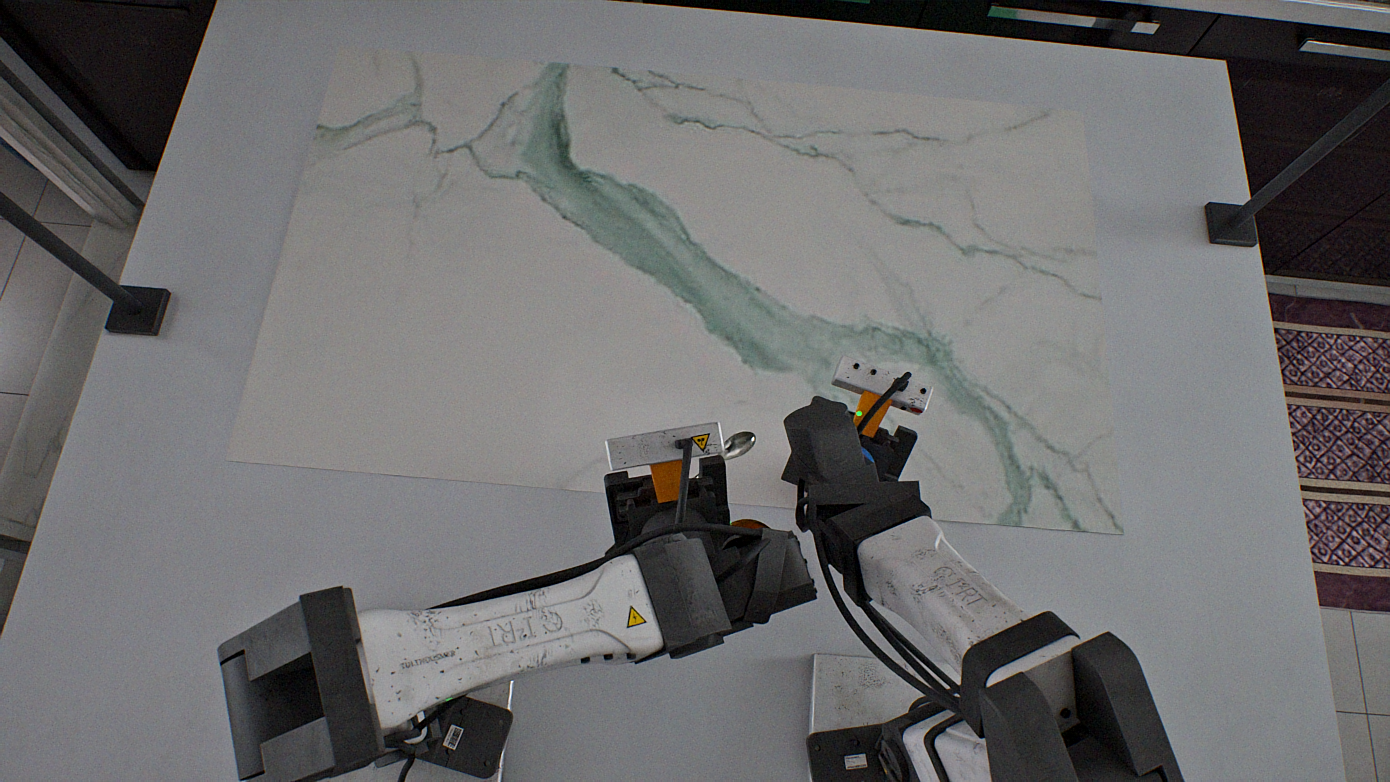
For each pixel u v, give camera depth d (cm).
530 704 87.1
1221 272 107.6
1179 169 112.7
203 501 92.6
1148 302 105.7
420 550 91.9
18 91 164.9
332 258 102.9
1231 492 97.8
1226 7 123.2
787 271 104.8
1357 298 208.9
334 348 99.0
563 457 95.8
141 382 96.9
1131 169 112.3
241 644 46.9
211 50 112.7
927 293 104.6
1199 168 112.9
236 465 94.1
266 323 99.7
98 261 198.3
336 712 42.2
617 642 51.9
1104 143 113.5
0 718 84.4
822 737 84.5
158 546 90.8
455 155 108.4
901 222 107.8
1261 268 108.1
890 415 99.0
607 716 87.1
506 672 48.0
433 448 95.5
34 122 166.0
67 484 92.6
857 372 78.3
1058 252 107.3
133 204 203.2
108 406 95.8
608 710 87.3
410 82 112.0
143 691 85.9
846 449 69.7
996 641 50.5
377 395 97.3
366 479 94.2
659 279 103.7
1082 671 48.5
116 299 94.6
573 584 52.2
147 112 173.9
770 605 60.5
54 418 185.2
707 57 115.5
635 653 52.8
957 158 111.4
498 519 93.3
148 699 85.7
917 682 55.3
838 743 84.4
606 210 106.6
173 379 97.1
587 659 51.6
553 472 95.2
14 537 171.1
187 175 106.2
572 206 106.6
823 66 115.8
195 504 92.5
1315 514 189.1
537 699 87.3
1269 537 96.2
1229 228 108.5
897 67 116.3
